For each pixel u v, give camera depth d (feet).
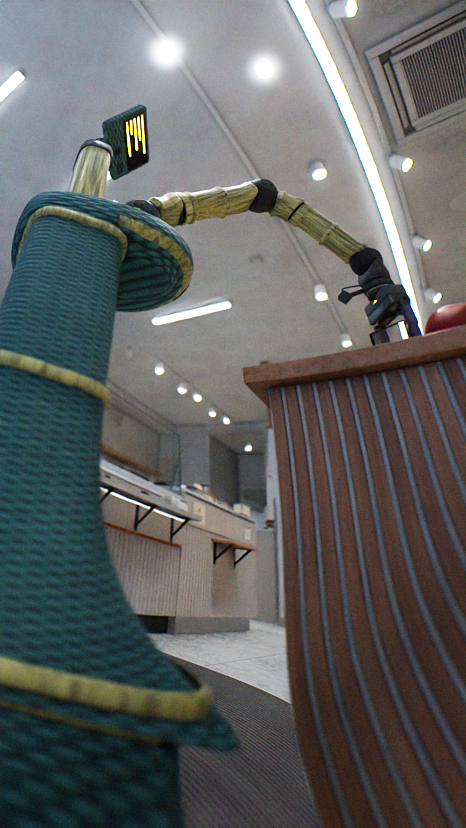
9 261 14.899
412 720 1.063
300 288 11.430
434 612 1.144
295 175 8.648
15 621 0.948
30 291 1.862
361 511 1.545
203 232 10.912
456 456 1.375
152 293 2.608
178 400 20.808
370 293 2.384
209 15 6.740
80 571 1.097
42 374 1.565
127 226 2.309
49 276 1.932
